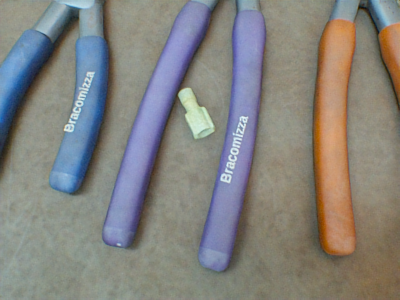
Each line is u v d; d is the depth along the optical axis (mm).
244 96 155
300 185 153
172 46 166
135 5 193
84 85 159
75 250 145
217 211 136
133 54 181
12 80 162
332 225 133
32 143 164
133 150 146
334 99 153
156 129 151
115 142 163
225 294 138
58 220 150
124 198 139
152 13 191
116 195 140
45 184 156
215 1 182
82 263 143
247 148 146
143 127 150
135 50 182
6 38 187
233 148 145
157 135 152
